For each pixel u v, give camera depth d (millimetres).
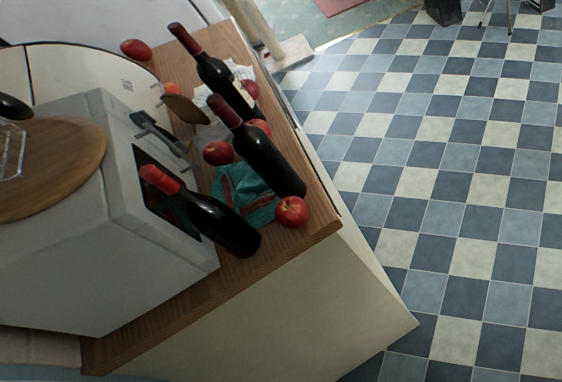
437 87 2399
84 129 667
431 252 1851
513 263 1815
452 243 1871
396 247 1868
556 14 2775
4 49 950
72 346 729
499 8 2830
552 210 1945
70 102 734
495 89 2373
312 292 1036
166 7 1236
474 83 2406
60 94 878
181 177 864
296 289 982
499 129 2210
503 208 1957
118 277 667
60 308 644
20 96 860
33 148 646
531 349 1627
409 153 2144
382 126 2253
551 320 1684
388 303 1364
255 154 730
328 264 996
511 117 2253
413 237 1892
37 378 655
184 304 785
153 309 780
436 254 1846
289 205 833
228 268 826
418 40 2657
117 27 1203
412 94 2377
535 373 1580
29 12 1093
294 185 858
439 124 2242
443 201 1986
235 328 929
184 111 1009
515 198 1983
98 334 727
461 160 2109
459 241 1876
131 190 640
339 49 2655
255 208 878
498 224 1915
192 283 790
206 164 980
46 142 653
